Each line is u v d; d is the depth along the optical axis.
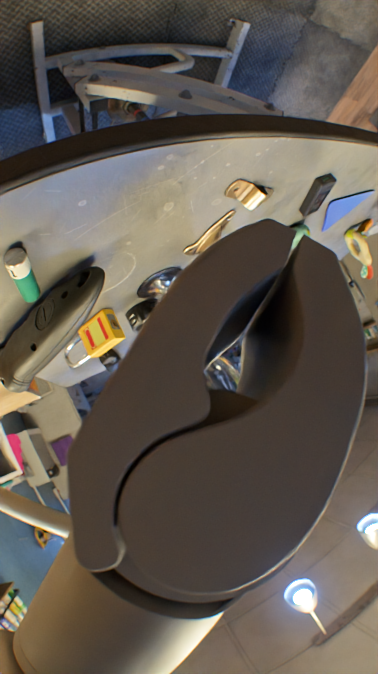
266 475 0.055
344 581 1.082
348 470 2.381
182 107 0.366
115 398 0.060
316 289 0.078
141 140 0.119
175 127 0.127
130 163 0.127
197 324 0.067
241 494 0.054
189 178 0.162
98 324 0.294
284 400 0.062
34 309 0.203
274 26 0.540
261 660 0.733
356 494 1.923
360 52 0.668
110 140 0.115
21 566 1.074
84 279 0.194
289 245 0.088
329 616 0.863
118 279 0.250
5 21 0.241
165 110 0.869
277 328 0.093
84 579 0.054
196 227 0.230
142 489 0.053
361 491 1.915
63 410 2.666
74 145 0.110
